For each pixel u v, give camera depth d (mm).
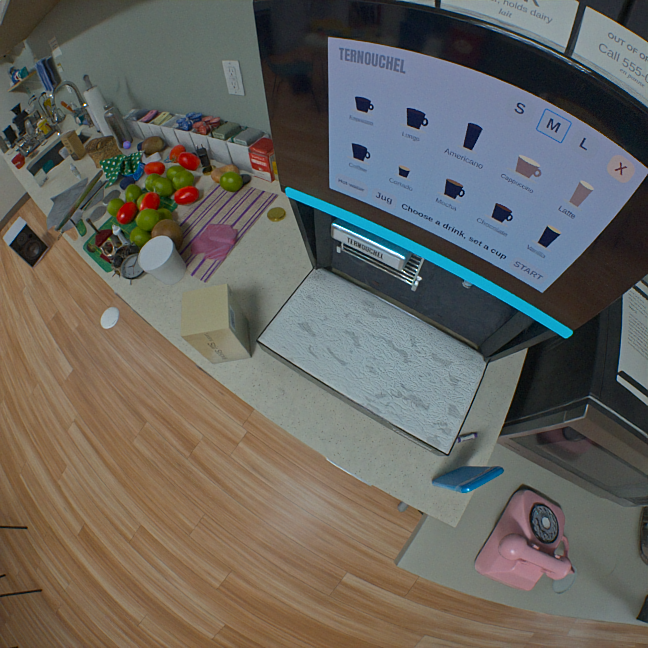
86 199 824
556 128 127
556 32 112
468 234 239
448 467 476
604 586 340
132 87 908
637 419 291
